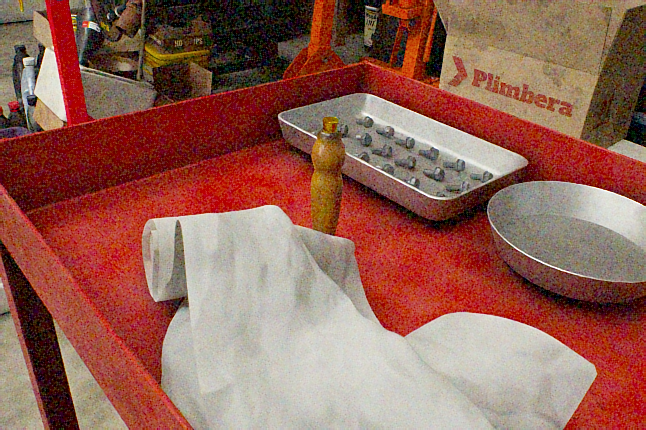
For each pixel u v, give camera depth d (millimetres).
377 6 3778
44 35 2487
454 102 641
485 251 506
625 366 394
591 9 1247
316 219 455
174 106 577
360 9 4539
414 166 598
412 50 2783
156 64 2494
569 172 562
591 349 407
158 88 2430
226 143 638
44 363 606
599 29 1254
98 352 334
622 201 514
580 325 428
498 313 436
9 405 1326
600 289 416
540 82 1408
